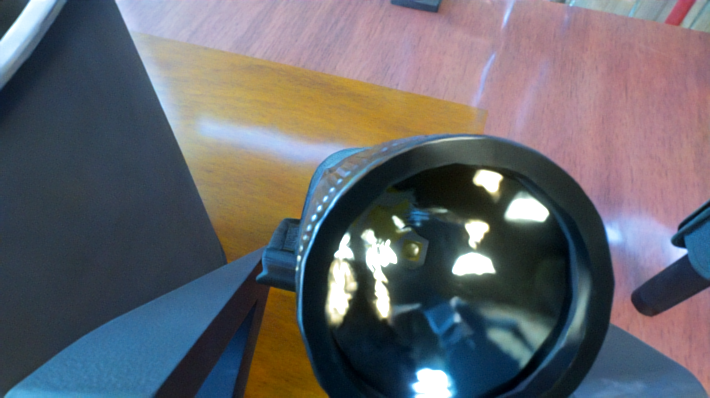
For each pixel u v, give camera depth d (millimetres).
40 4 108
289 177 406
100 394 57
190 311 83
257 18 534
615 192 392
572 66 480
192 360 71
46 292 136
